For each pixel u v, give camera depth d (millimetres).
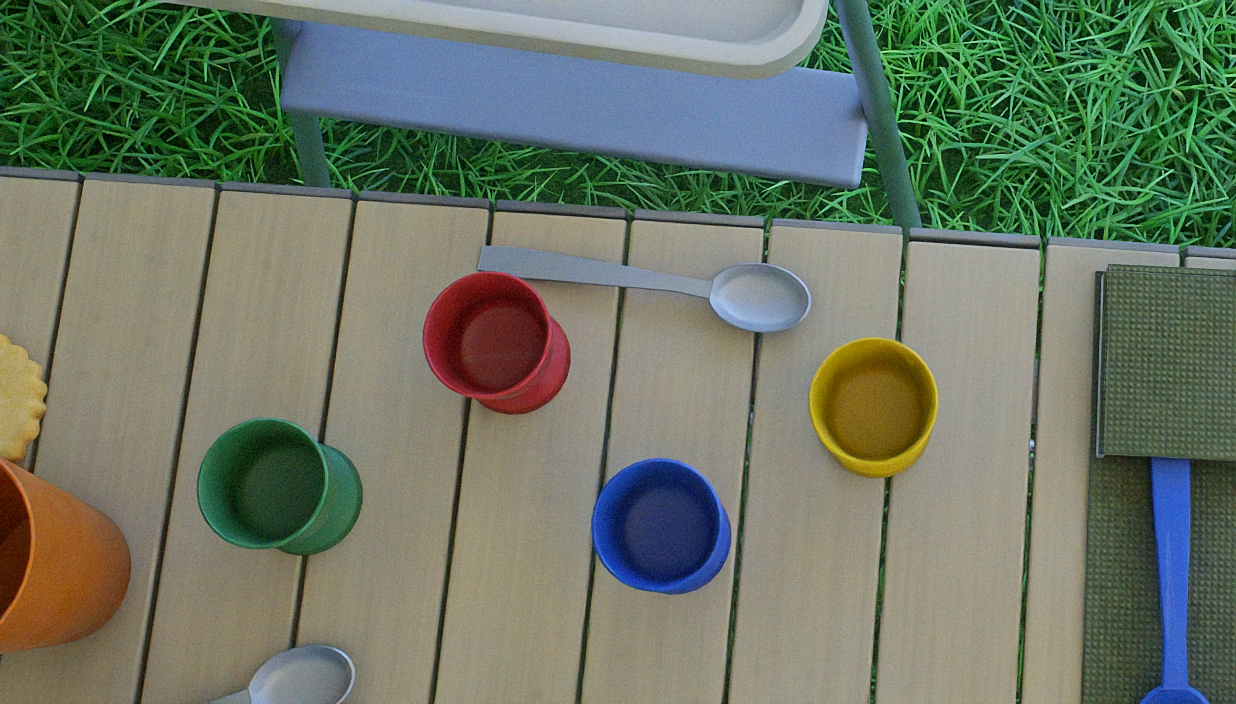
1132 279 731
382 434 731
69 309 742
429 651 713
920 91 1493
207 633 714
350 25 742
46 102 1455
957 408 734
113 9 1503
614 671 711
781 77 1201
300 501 703
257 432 690
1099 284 742
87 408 733
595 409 733
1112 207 1466
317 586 718
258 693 704
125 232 749
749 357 738
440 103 1197
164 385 735
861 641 714
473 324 717
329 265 746
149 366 737
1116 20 1487
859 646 714
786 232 749
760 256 747
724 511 723
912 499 726
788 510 725
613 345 741
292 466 706
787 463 729
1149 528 721
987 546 722
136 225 749
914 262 747
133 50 1450
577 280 738
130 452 729
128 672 711
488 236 753
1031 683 710
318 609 716
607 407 736
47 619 649
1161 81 1484
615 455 729
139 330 740
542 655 712
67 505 664
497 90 1199
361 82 1200
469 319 716
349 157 1473
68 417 732
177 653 712
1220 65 1484
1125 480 725
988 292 744
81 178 757
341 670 708
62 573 644
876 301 743
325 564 720
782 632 715
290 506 703
